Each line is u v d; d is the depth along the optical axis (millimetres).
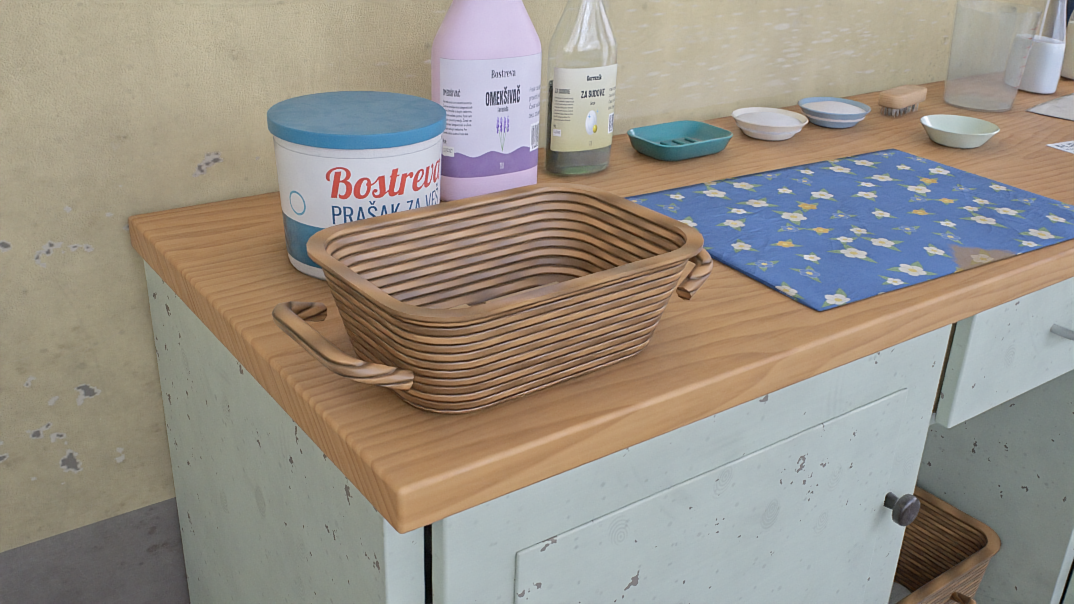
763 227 1022
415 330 627
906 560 1578
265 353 753
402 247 768
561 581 749
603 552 765
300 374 725
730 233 1003
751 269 921
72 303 1023
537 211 839
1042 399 1405
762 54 1474
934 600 1375
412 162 843
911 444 998
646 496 778
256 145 1076
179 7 980
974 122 1379
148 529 1167
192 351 951
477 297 814
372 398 698
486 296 818
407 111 879
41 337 1017
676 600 847
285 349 759
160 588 1206
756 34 1452
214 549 1053
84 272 1019
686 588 850
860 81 1628
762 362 770
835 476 926
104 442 1097
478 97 1012
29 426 1043
